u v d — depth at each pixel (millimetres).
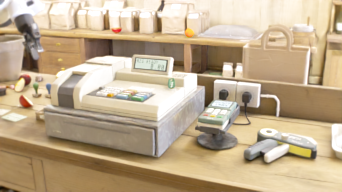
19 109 1444
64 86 1149
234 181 923
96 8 5007
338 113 1270
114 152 1083
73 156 1088
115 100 1083
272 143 1065
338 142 1126
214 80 1416
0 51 1741
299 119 1325
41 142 1149
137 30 4732
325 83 3834
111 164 1039
